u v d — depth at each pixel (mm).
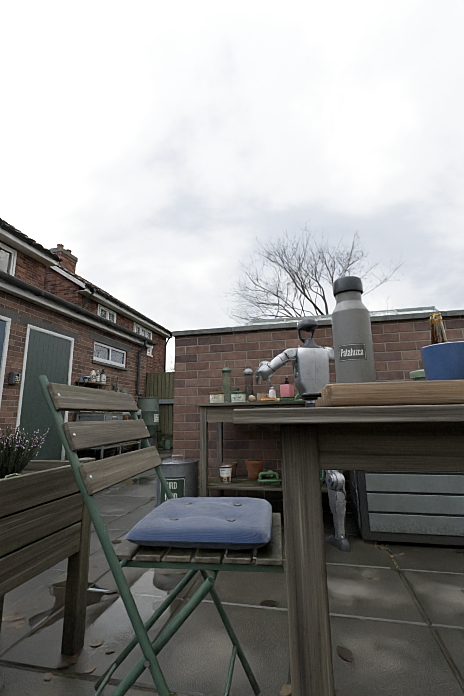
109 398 947
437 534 1871
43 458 5117
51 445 5288
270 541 736
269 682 953
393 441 462
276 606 1329
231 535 675
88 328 6368
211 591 962
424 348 556
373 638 1130
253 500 900
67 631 1088
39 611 1323
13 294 4744
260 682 953
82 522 1150
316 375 2012
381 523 1941
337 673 981
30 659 1061
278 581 1528
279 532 791
